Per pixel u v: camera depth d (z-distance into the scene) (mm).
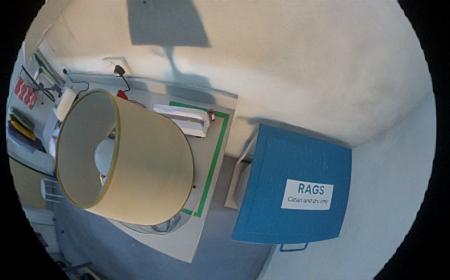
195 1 206
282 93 403
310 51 241
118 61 399
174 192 171
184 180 193
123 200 99
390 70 132
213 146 477
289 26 210
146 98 550
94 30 267
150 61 412
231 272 868
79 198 96
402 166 158
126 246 905
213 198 1206
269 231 379
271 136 517
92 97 131
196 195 414
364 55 166
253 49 295
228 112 525
